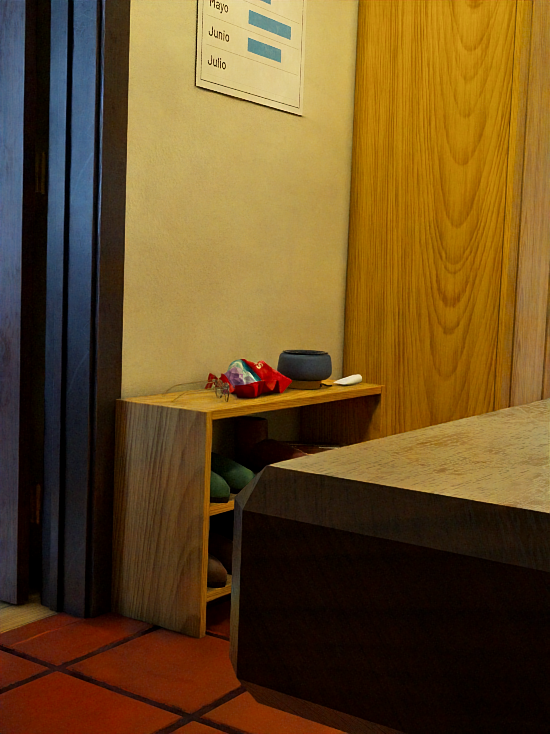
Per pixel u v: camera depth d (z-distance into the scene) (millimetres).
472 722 108
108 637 2229
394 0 3064
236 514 130
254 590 124
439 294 3030
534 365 3163
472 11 2922
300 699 121
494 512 110
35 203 2508
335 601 118
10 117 2315
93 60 2232
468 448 147
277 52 2792
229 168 2662
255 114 2739
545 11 2992
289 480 125
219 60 2582
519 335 3032
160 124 2422
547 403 208
